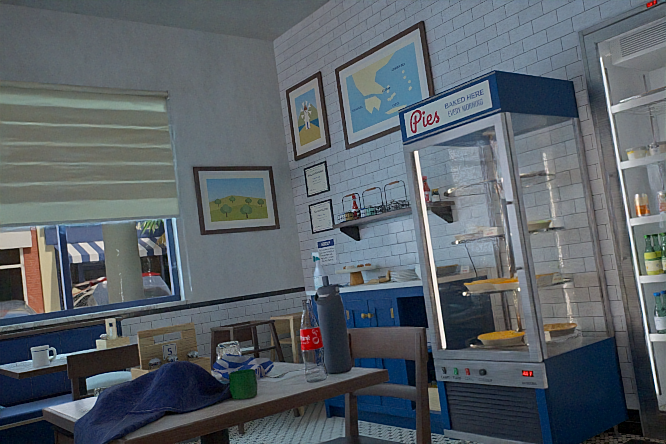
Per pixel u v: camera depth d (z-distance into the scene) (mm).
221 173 5013
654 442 2976
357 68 4614
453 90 3076
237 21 5000
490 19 3672
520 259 2825
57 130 4289
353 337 2233
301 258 5379
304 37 5142
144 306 4467
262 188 5226
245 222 5083
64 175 4274
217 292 4863
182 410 1413
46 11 4370
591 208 3213
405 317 3804
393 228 4443
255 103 5316
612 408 3078
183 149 4855
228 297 4914
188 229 4789
